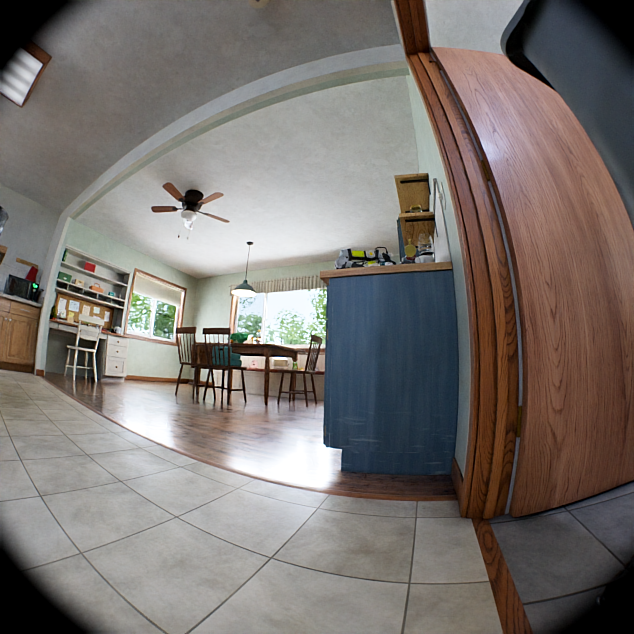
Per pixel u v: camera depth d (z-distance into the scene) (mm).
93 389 2246
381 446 1056
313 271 5196
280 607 278
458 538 470
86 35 716
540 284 608
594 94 123
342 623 244
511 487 543
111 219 3226
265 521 606
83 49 805
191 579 307
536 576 248
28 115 1064
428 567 380
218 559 395
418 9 715
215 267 5466
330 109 1846
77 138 1601
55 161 1763
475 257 720
